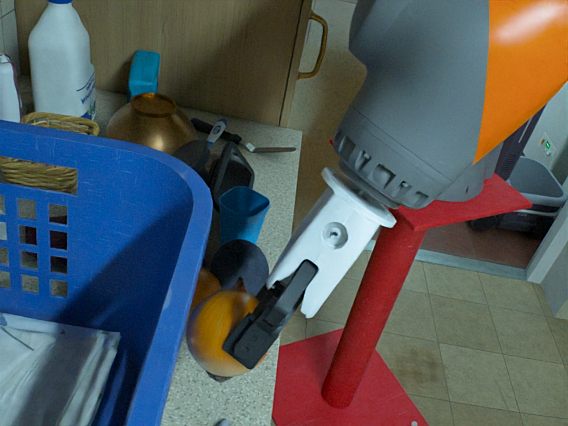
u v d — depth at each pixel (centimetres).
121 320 64.0
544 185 258.4
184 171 54.2
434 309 212.3
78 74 91.1
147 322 60.0
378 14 36.8
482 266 239.3
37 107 93.7
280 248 84.3
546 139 306.7
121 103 111.2
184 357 65.2
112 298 63.4
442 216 105.4
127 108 86.7
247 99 113.1
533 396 186.8
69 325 61.5
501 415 178.0
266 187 97.0
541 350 205.3
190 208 51.2
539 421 178.6
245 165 91.6
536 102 36.9
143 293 60.6
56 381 54.9
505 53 34.5
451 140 37.5
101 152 55.3
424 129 37.3
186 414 59.4
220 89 112.2
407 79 37.0
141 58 101.1
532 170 268.5
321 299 41.5
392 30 36.9
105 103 109.9
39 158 55.6
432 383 183.4
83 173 56.4
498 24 34.1
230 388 63.0
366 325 143.8
